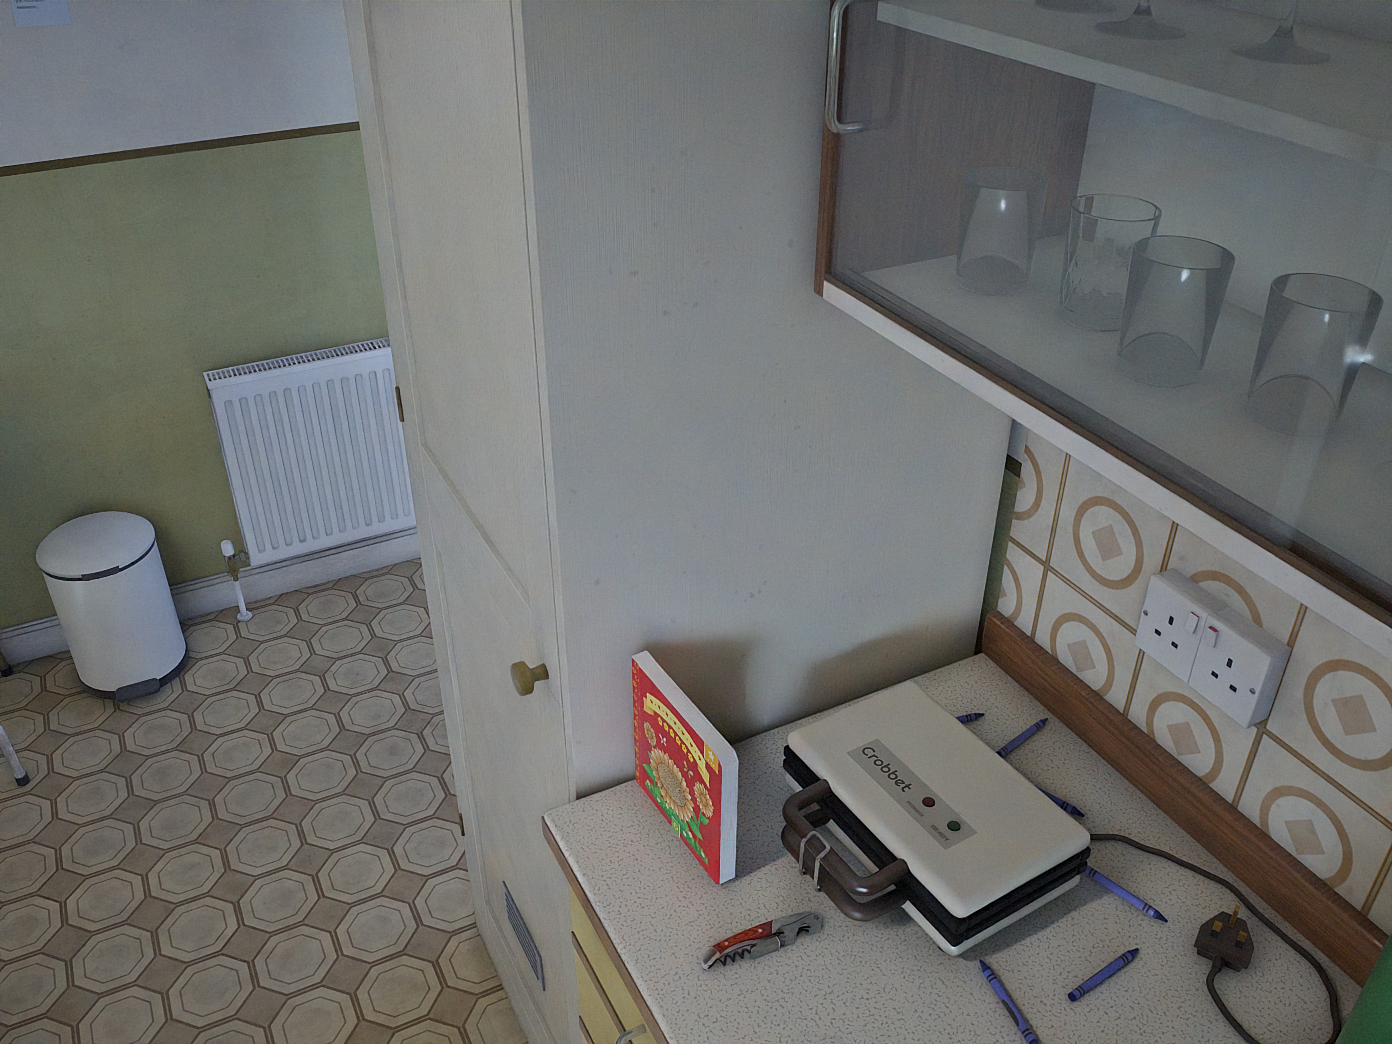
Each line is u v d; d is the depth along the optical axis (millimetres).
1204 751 1192
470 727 1773
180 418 2755
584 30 880
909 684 1287
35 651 2843
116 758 2568
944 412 1256
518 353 1059
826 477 1221
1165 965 1086
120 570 2578
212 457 2837
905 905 1112
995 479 1347
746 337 1087
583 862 1188
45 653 2858
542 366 1009
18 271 2442
